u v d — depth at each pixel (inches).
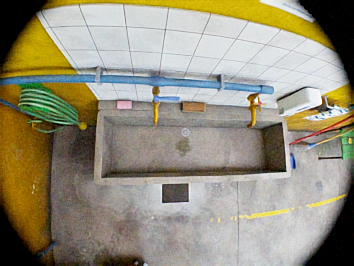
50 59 21.72
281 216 75.13
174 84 25.78
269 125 48.67
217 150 49.35
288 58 21.58
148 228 65.63
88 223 62.38
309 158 82.72
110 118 39.75
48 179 61.09
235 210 72.19
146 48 20.44
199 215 69.52
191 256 66.24
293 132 83.40
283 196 76.87
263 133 52.43
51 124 63.67
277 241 72.87
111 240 62.67
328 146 86.42
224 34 17.86
